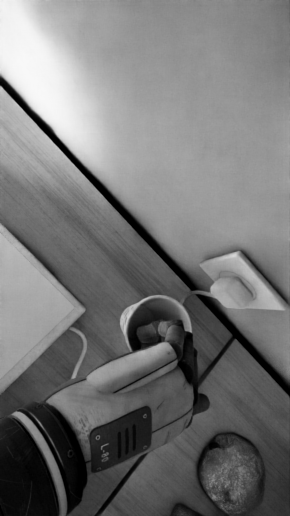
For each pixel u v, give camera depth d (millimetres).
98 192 393
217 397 406
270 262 246
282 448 426
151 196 319
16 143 369
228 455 359
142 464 363
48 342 331
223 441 384
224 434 395
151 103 209
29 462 113
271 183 182
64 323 339
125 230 398
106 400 147
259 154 173
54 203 374
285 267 235
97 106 265
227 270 292
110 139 292
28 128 376
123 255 392
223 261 284
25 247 342
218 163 204
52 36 237
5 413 326
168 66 174
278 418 431
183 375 176
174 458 376
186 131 204
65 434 127
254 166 182
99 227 387
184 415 175
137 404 154
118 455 150
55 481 115
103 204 393
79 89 266
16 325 323
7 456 109
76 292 367
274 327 335
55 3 206
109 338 372
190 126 197
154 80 190
